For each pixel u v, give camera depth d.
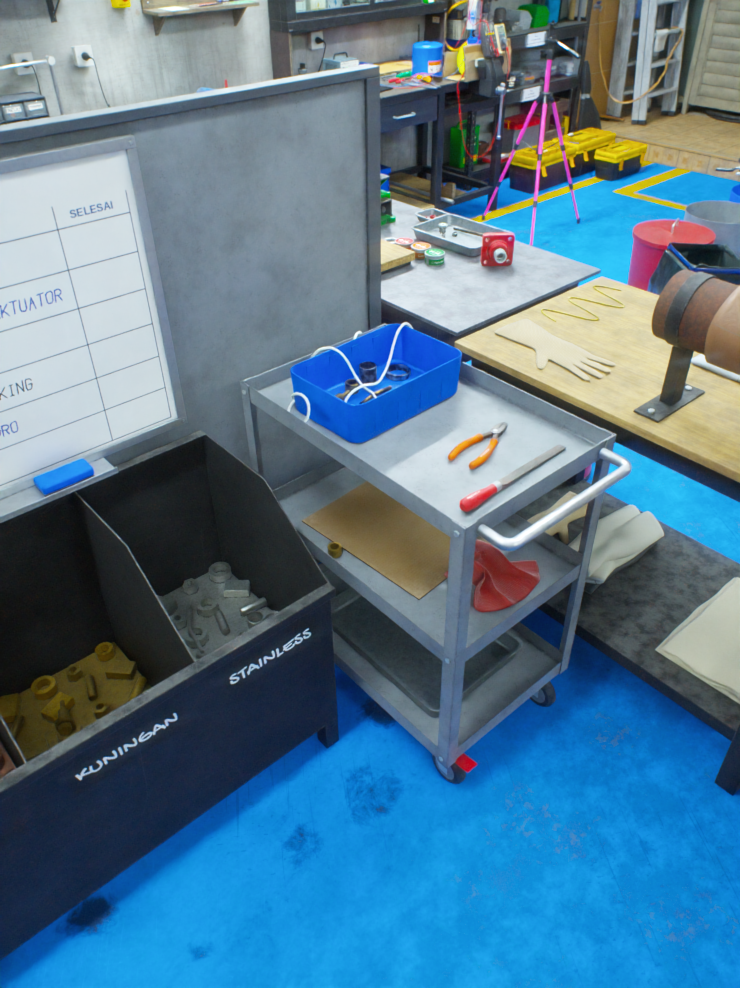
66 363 1.572
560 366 1.835
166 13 3.915
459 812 1.870
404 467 1.595
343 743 2.024
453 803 1.888
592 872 1.754
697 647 1.979
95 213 1.475
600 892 1.720
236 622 1.961
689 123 6.520
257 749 1.800
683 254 2.835
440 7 4.939
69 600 1.853
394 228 2.591
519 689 1.989
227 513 1.965
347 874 1.757
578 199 5.469
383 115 4.351
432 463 1.605
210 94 1.541
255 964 1.615
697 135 6.214
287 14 4.298
